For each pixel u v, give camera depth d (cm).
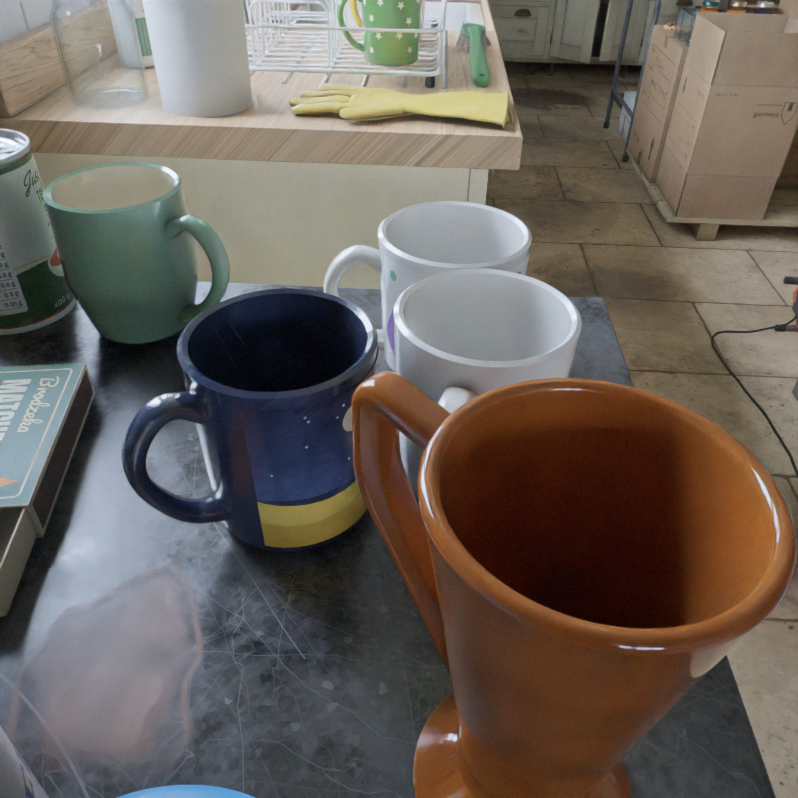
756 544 15.1
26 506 31.3
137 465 27.1
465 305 34.7
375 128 81.0
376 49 92.7
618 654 12.4
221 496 30.9
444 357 28.0
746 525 15.8
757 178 252.8
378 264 39.3
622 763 24.4
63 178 42.2
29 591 30.2
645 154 297.8
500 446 18.5
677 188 262.2
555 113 396.4
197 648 28.2
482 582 13.3
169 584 30.6
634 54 442.4
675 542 18.3
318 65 94.6
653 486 18.5
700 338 214.5
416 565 21.2
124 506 34.2
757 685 125.0
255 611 29.6
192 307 44.3
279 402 25.9
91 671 27.3
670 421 17.7
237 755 24.9
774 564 13.7
